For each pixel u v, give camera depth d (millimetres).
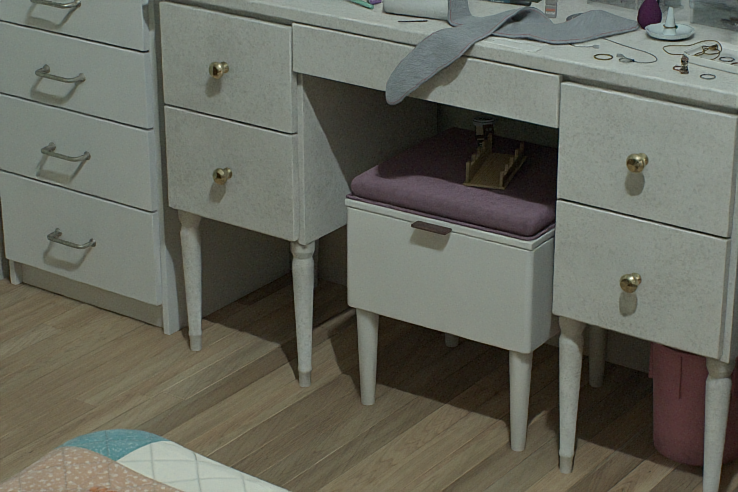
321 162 3381
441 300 3263
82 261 3801
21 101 3756
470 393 3511
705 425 3022
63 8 3552
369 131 3486
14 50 3720
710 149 2819
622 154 2914
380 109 3500
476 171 3297
